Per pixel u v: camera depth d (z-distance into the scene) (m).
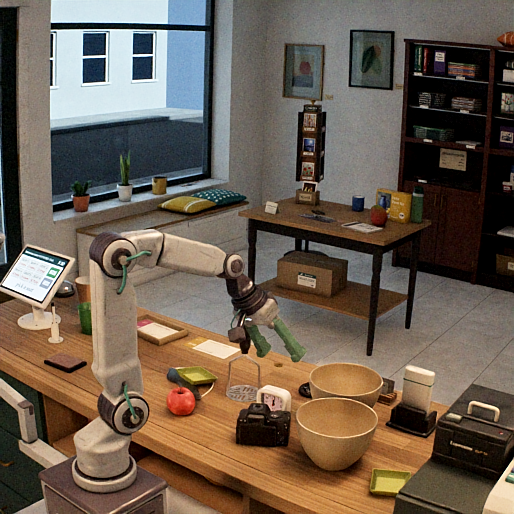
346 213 4.622
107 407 1.228
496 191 5.421
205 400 1.816
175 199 5.917
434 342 4.505
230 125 6.573
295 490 1.438
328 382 1.780
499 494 1.172
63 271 2.172
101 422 1.247
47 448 1.349
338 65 6.339
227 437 1.642
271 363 2.046
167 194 6.052
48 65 4.743
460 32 5.553
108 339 1.180
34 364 1.970
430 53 5.569
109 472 1.219
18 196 4.794
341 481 1.472
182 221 5.651
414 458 1.559
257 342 1.430
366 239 4.053
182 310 4.948
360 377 1.774
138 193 6.072
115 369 1.201
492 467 1.282
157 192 6.032
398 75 6.006
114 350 1.193
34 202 4.925
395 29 5.906
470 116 5.669
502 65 5.293
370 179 6.430
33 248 2.304
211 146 6.757
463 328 4.742
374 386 1.736
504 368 4.120
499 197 5.684
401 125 5.721
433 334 4.634
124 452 1.237
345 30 6.203
